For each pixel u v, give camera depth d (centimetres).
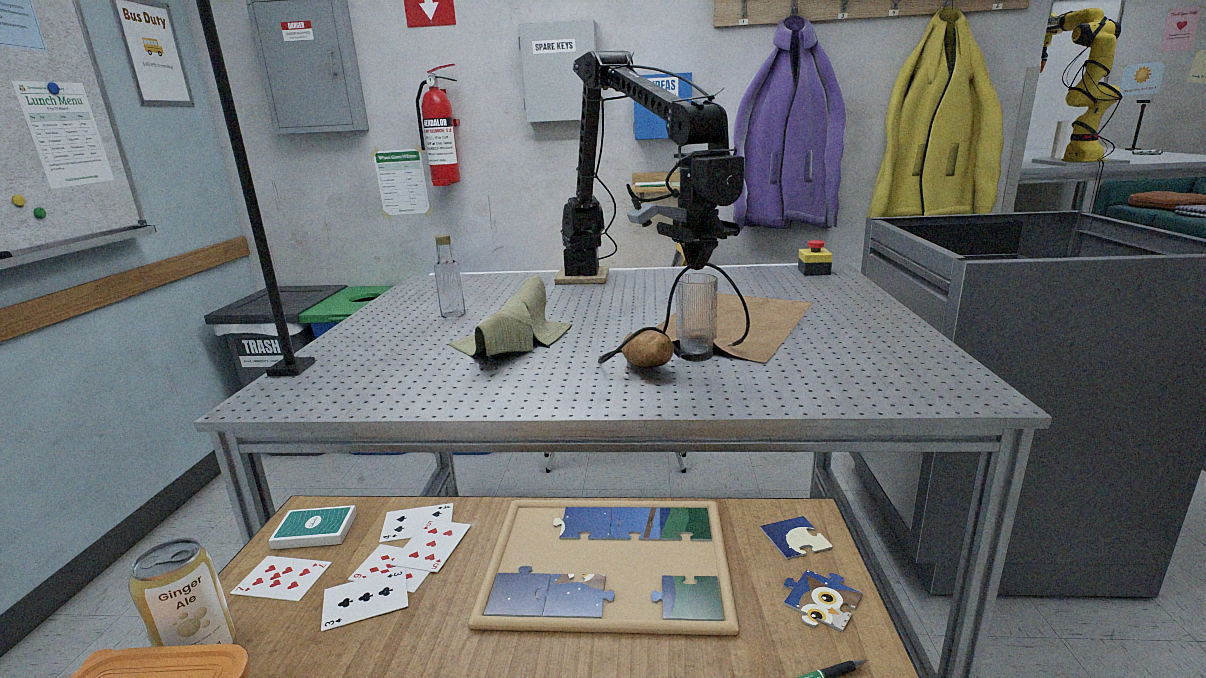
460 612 64.8
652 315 129.8
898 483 165.5
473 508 82.1
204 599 57.1
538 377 101.5
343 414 91.7
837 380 95.0
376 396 97.3
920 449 85.4
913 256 153.4
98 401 184.2
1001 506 88.7
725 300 137.1
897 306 127.9
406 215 242.7
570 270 158.0
